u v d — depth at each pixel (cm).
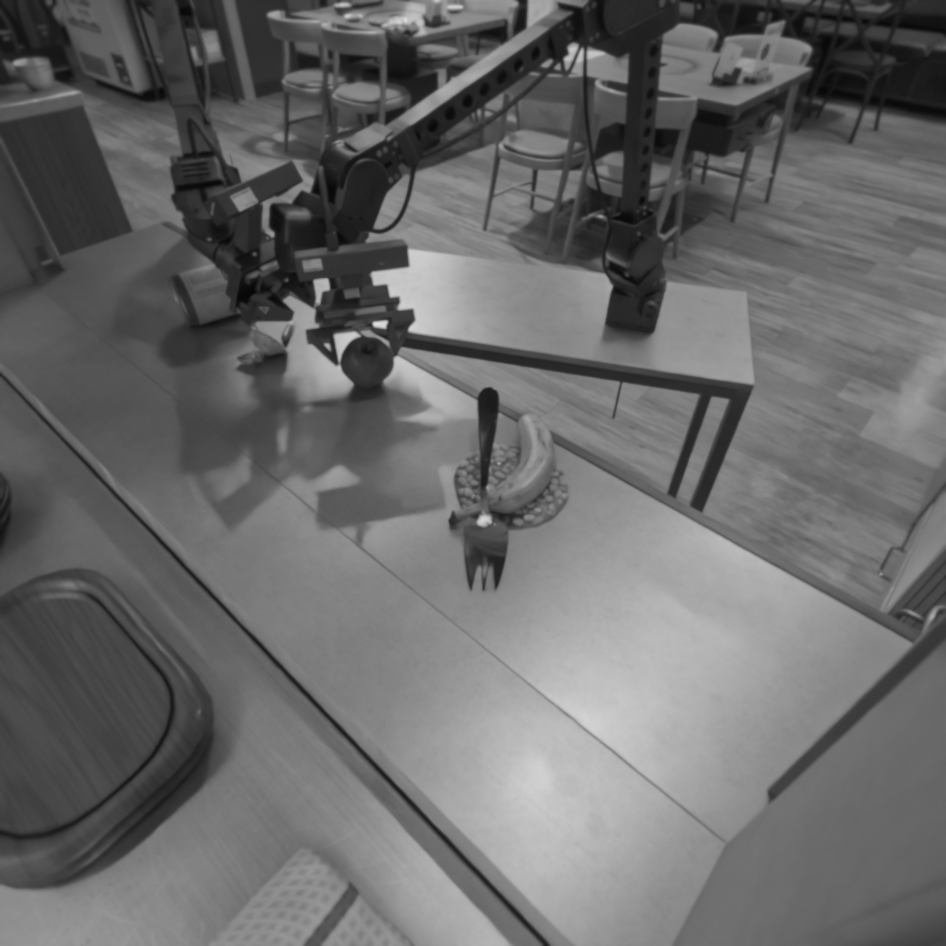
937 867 13.7
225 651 59.6
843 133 457.5
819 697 51.2
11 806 47.3
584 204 348.5
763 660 53.5
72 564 66.9
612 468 70.4
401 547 62.3
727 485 199.8
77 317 93.7
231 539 63.0
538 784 46.3
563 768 47.1
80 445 74.8
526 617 56.6
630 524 64.5
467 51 436.7
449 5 443.3
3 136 194.9
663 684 52.0
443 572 60.1
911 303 282.0
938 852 14.1
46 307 95.6
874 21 397.1
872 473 203.7
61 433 81.8
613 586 59.0
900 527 187.3
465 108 76.6
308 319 93.3
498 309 123.5
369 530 63.9
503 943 43.5
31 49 532.1
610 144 319.5
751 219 347.9
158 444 73.2
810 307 279.4
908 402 230.4
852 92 524.0
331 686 51.8
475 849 44.1
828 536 184.8
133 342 88.8
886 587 154.0
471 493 66.3
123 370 83.8
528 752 47.9
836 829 22.1
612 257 110.1
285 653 54.5
